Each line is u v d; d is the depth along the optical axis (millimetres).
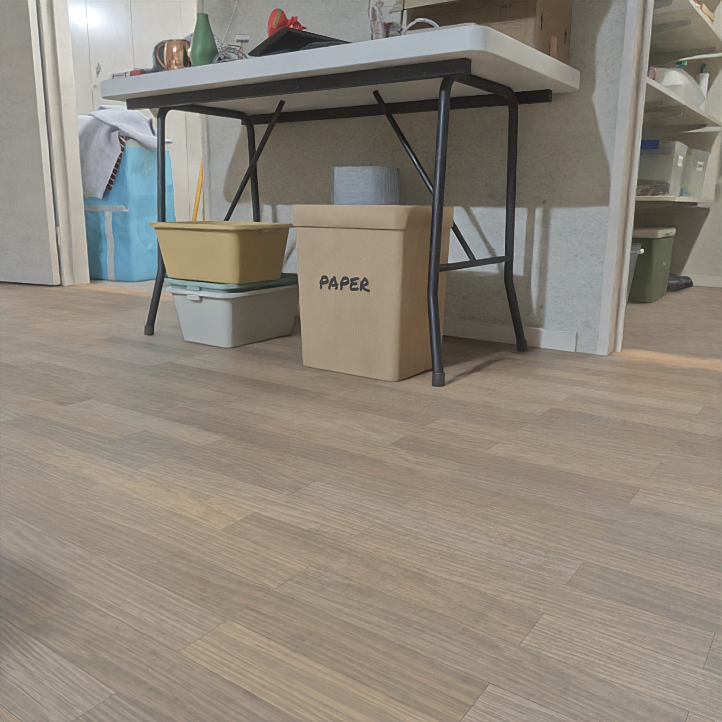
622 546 843
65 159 3238
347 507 944
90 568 782
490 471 1075
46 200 3207
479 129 2008
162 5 4613
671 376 1681
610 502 967
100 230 3541
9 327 2251
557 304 1966
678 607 716
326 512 928
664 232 2926
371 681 602
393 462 1109
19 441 1191
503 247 2029
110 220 3504
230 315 1925
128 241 3478
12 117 3195
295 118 2258
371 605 715
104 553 816
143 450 1153
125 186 3420
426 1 1616
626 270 1885
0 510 926
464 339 2117
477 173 2036
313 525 891
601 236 1863
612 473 1072
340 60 1506
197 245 1914
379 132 2201
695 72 3426
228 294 1885
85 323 2336
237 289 1921
